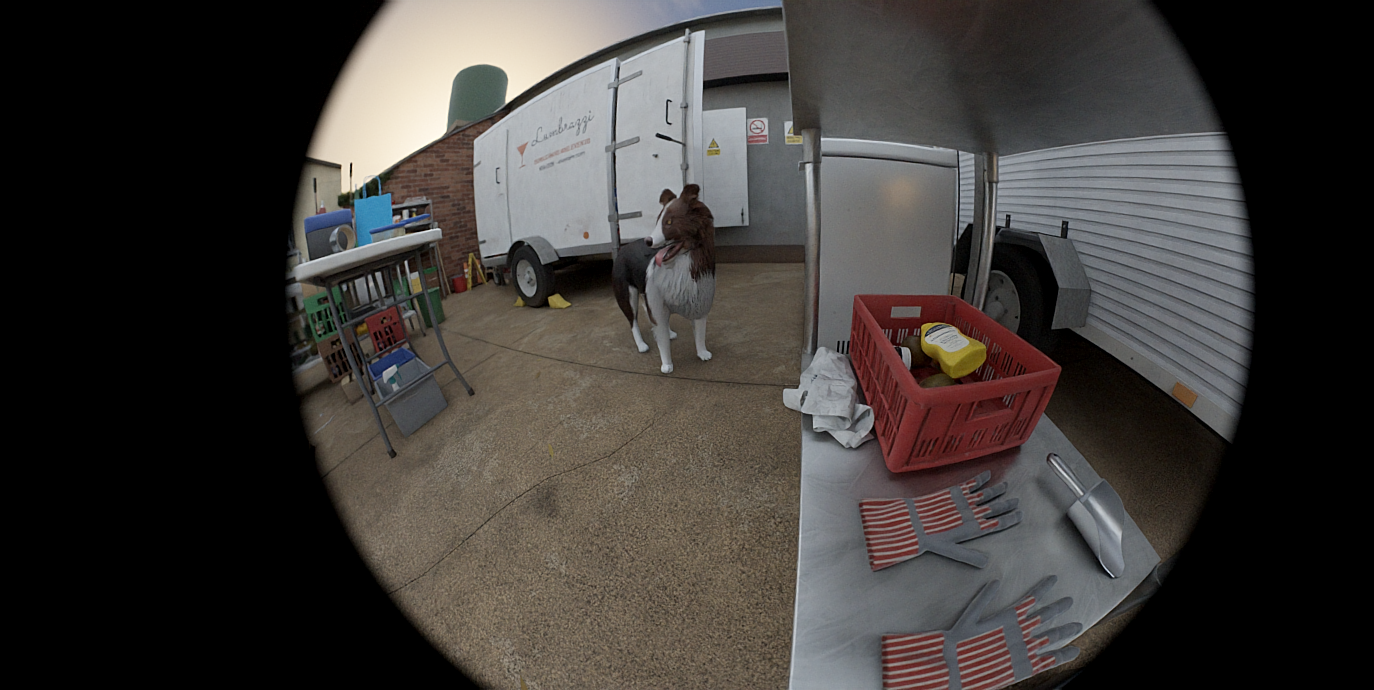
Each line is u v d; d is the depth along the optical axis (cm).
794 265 312.5
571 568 27.2
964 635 7.9
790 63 26.3
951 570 16.7
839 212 80.5
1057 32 7.2
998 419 29.5
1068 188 50.9
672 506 48.7
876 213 79.2
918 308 87.0
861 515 27.7
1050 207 61.6
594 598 22.9
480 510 28.9
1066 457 24.2
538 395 80.4
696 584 31.2
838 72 28.0
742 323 154.1
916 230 79.2
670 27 256.2
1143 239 24.4
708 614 25.3
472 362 92.6
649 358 115.5
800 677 8.4
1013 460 29.0
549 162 160.0
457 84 234.0
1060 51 9.0
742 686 12.3
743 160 281.6
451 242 256.1
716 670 14.8
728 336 138.1
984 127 36.2
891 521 24.6
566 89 139.3
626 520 42.7
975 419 28.9
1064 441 27.4
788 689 7.2
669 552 37.2
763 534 43.3
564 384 90.3
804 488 33.2
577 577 25.9
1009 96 22.1
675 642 18.9
